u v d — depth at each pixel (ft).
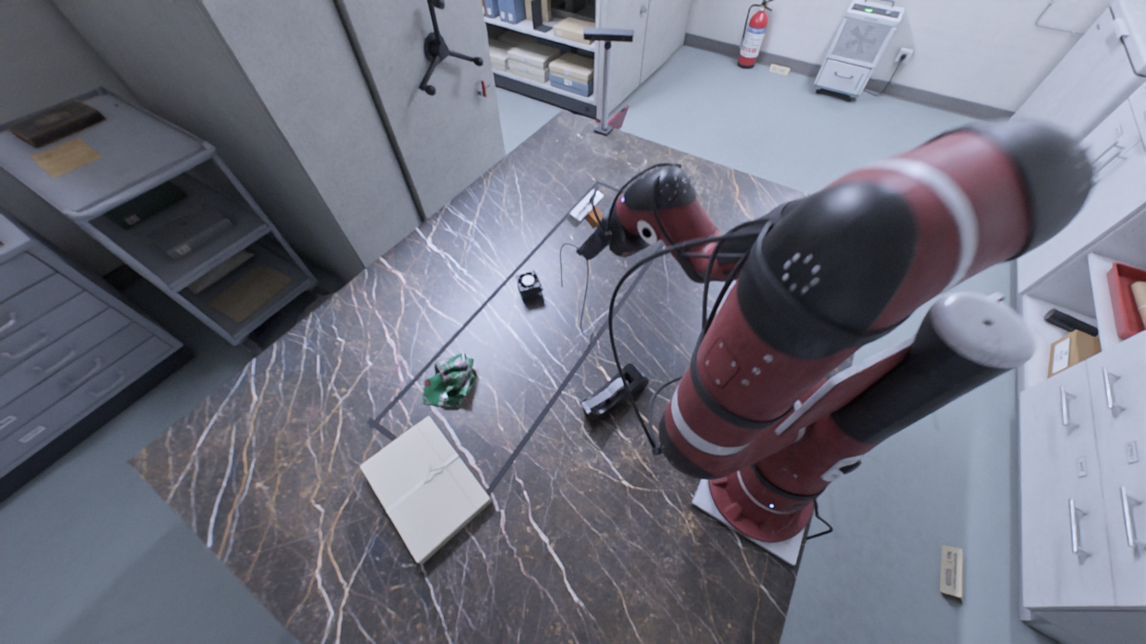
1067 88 8.245
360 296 3.873
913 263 0.806
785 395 1.144
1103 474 4.187
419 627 2.433
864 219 0.804
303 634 2.411
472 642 2.394
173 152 4.768
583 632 2.424
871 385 1.595
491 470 2.958
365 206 5.606
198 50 4.049
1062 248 6.308
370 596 2.520
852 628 4.477
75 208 4.194
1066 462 4.622
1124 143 6.113
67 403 5.192
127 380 5.643
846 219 0.824
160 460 2.986
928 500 5.238
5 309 4.412
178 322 6.762
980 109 10.444
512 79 10.905
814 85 11.053
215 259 5.320
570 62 10.143
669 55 12.260
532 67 10.422
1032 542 4.558
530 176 4.952
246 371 3.408
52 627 4.442
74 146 4.822
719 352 1.238
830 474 2.049
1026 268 6.901
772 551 2.636
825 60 10.554
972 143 0.921
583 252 2.679
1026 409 5.506
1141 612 3.465
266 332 6.597
